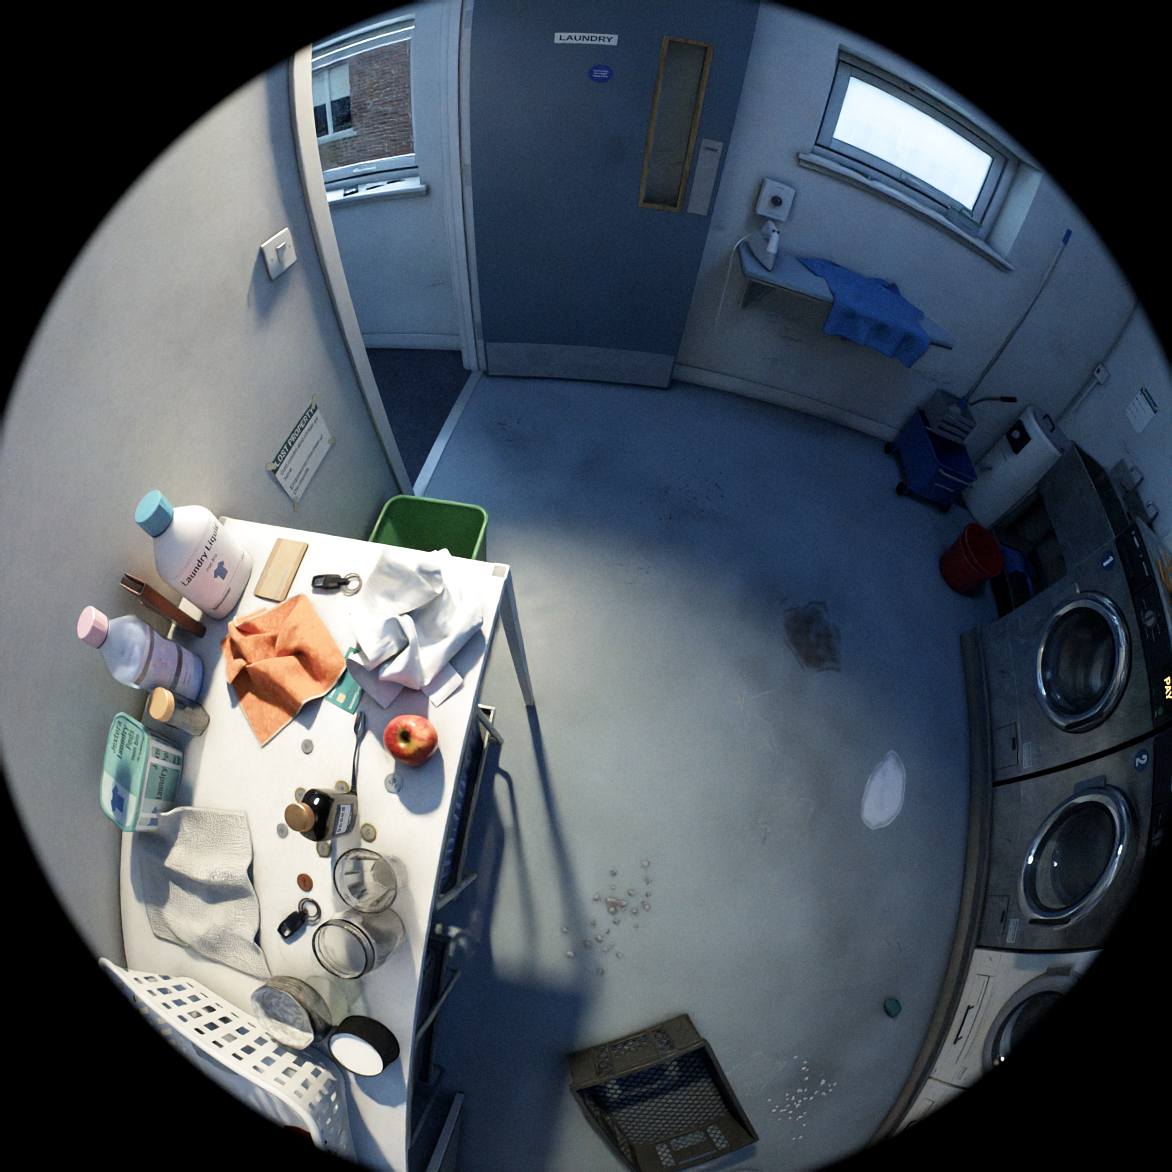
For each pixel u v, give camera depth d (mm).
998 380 1594
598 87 852
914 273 1326
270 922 415
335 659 581
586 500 1825
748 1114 798
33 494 239
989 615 1777
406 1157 233
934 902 1189
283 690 542
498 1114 788
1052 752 1013
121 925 315
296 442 878
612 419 2041
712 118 932
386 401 2016
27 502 229
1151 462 876
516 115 952
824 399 2113
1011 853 1041
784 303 1690
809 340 1827
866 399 2029
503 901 1183
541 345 1946
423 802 527
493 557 1683
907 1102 627
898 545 1889
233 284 512
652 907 1206
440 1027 951
